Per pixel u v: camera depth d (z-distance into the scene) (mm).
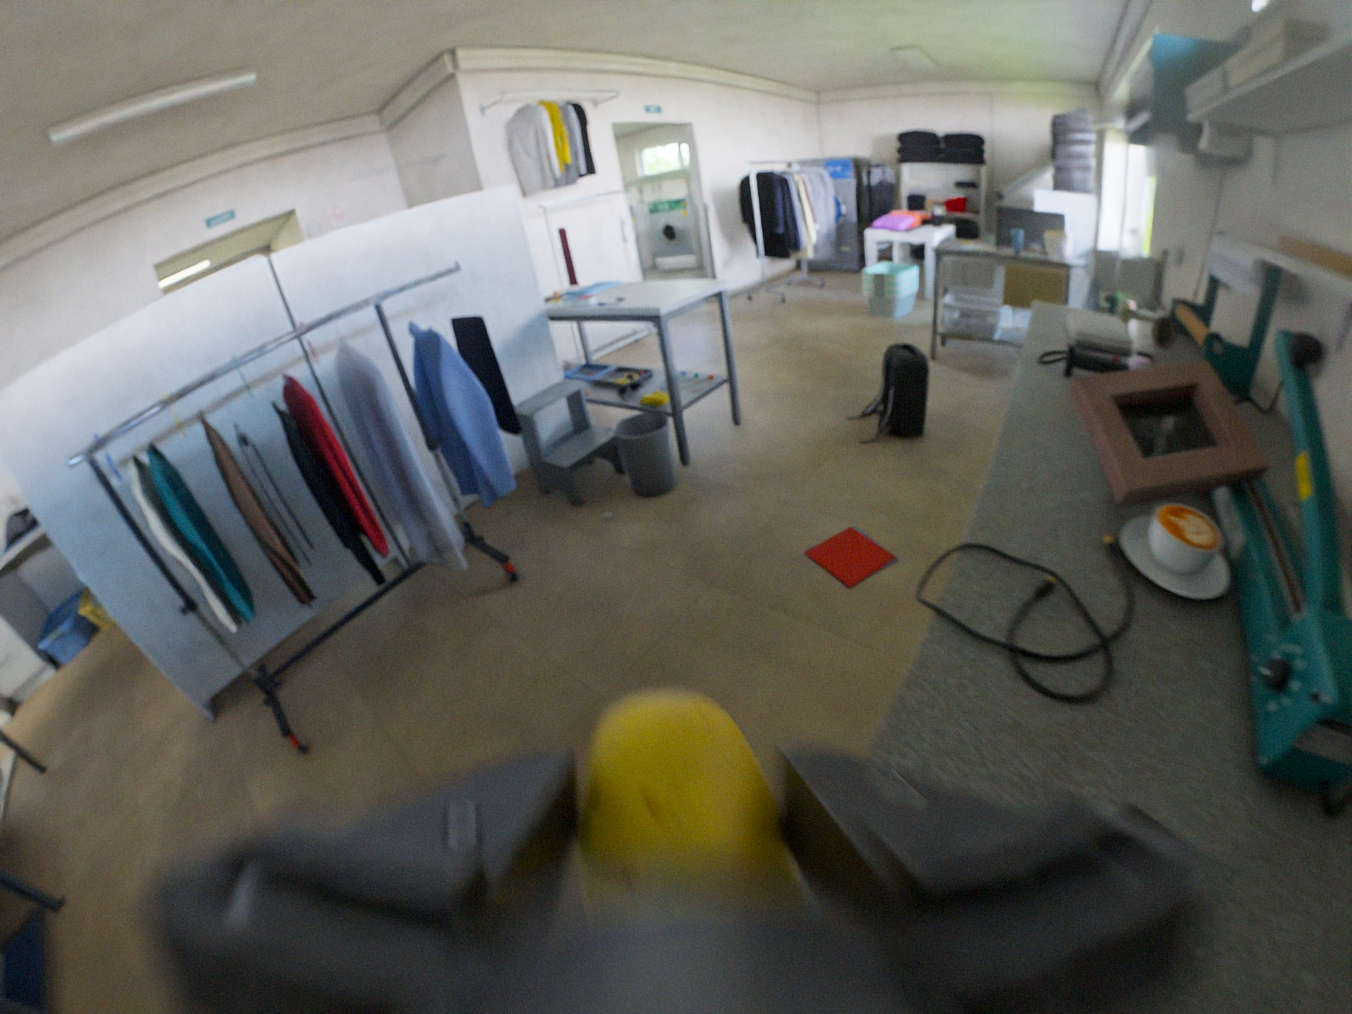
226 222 2694
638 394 2782
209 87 1458
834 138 6483
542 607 1933
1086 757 325
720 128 4887
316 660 1836
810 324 4501
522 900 72
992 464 691
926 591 1680
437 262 1959
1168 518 441
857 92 5765
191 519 1135
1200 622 385
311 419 1296
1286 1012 104
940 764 361
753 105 5189
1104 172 4147
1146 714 334
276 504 1695
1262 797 229
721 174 5149
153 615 1334
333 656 1846
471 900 53
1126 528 502
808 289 5813
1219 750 278
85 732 1507
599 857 105
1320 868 160
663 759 119
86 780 1270
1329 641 208
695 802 109
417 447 2165
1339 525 405
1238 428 446
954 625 474
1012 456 700
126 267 2186
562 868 102
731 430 2906
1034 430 753
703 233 5351
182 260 5011
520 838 76
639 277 4308
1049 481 635
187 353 1265
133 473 950
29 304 1657
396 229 1757
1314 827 185
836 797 91
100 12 588
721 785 115
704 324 4973
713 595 1850
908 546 1884
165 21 855
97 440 896
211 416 1401
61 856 941
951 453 2372
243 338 1420
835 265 6573
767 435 2792
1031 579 499
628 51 3459
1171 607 413
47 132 903
